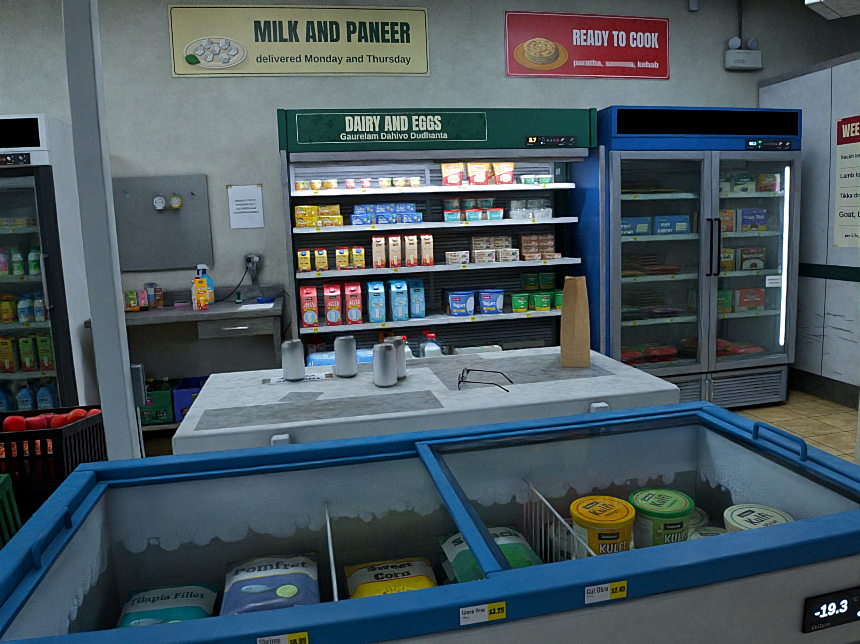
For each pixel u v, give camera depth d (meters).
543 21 4.442
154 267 4.126
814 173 4.381
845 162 4.107
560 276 4.441
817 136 4.325
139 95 3.992
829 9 3.266
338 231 4.184
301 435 1.493
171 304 4.158
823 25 4.905
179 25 3.976
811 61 4.923
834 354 4.318
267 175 4.218
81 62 1.314
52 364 3.460
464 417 1.569
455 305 3.971
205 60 4.036
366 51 4.230
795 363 4.694
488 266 3.974
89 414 1.819
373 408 1.595
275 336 3.745
